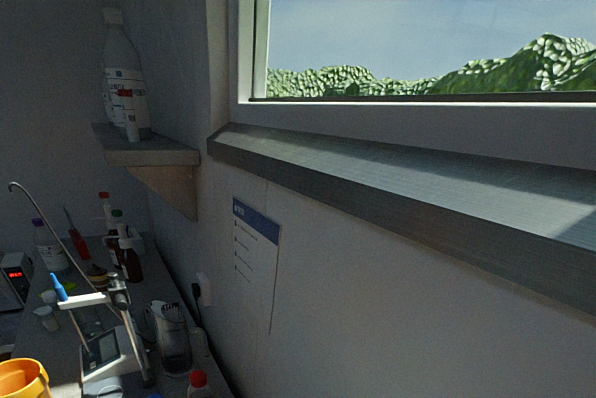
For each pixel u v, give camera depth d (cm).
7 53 119.7
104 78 134.5
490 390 21.3
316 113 35.0
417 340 25.9
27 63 123.3
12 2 112.2
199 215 80.3
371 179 25.4
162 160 64.5
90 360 82.5
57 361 87.8
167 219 129.8
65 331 99.4
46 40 121.2
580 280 14.8
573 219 15.4
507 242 17.1
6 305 157.0
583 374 16.4
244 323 69.0
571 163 17.2
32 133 137.5
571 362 16.8
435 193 21.0
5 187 146.4
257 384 72.1
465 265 20.6
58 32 121.0
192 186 76.5
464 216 18.9
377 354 31.0
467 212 18.8
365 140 29.7
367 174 26.1
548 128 17.7
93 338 89.4
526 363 18.8
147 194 169.5
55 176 150.9
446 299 22.5
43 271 133.6
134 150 61.5
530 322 18.0
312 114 35.7
